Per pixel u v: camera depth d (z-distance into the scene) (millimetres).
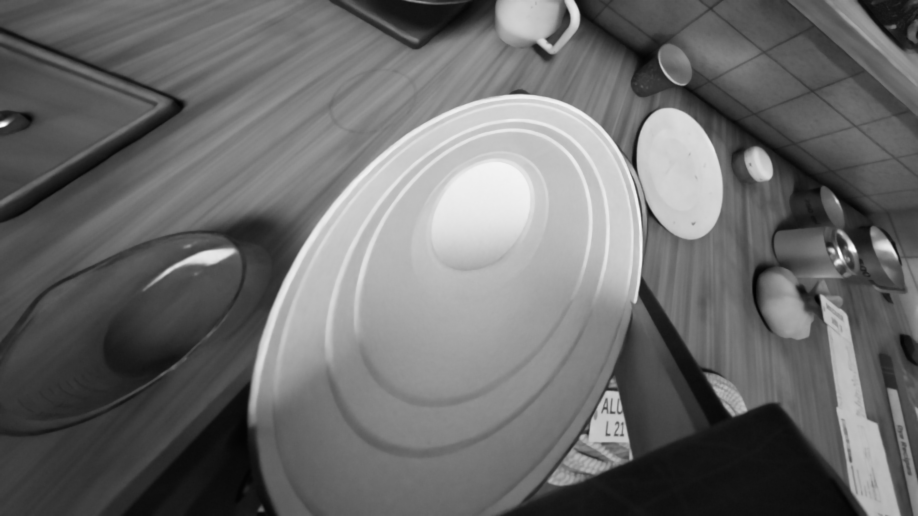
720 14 537
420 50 380
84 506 158
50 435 162
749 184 599
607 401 279
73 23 239
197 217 224
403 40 362
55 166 194
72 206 199
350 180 281
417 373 77
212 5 292
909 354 581
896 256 603
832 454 399
